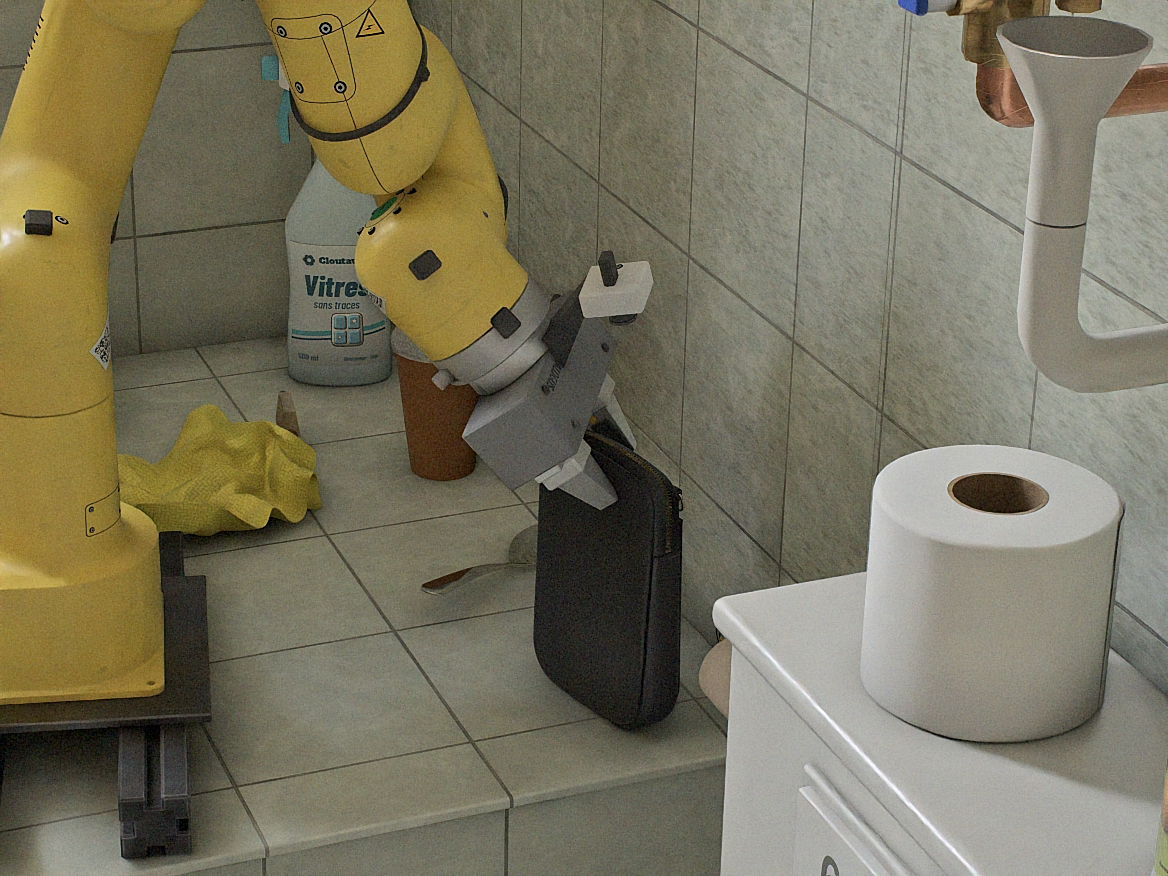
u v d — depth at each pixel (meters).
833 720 1.198
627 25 1.737
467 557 1.855
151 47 1.580
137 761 1.525
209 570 1.829
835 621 1.281
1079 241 0.931
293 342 2.115
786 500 1.610
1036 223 0.930
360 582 1.817
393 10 1.468
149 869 1.497
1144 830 1.119
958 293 1.378
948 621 1.161
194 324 2.184
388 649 1.733
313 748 1.619
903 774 1.155
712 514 1.719
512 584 1.819
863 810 1.185
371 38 1.460
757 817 1.298
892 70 1.411
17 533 1.556
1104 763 1.167
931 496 1.184
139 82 1.589
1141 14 1.188
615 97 1.773
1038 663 1.164
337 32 1.453
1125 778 1.156
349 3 1.449
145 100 1.599
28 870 1.493
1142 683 1.233
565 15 1.836
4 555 1.566
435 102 1.498
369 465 1.988
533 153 1.932
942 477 1.202
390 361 2.135
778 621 1.280
